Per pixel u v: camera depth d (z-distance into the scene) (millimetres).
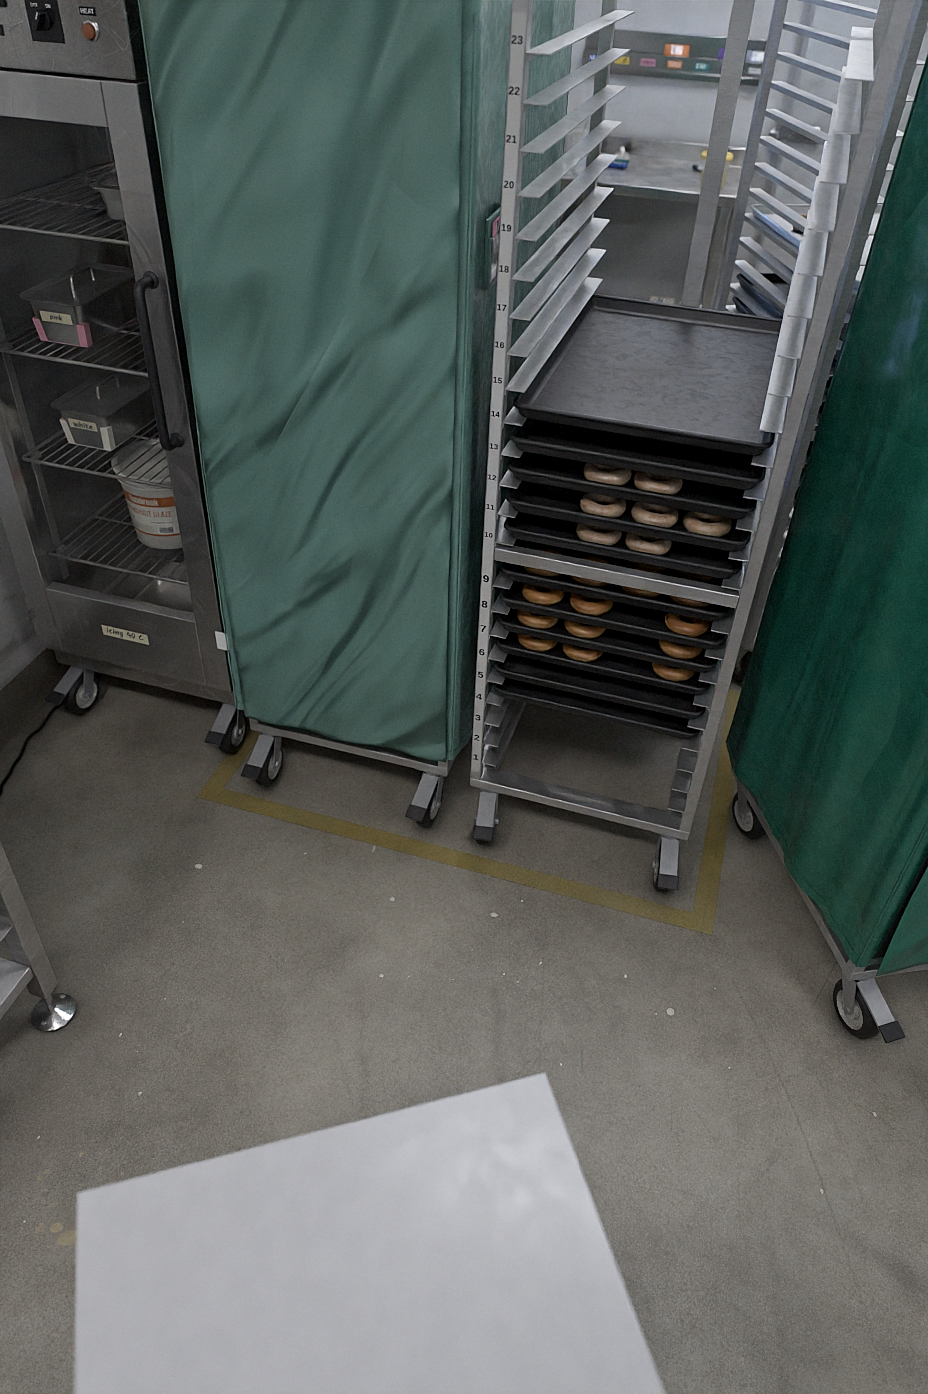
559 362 1971
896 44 1262
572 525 1967
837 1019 2084
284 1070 1955
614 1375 842
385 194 1555
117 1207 933
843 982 2027
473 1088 1939
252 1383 828
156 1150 1825
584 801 2296
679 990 2126
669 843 2263
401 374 1730
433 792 2399
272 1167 966
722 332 2135
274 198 1602
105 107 1659
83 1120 1864
